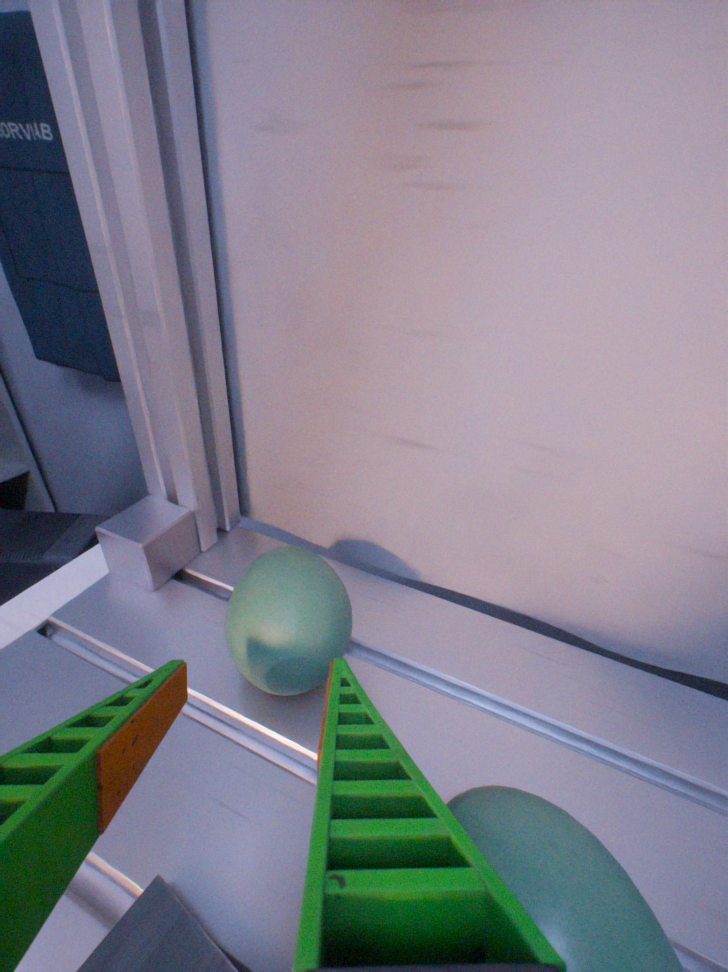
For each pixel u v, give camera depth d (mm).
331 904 59
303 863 146
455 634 233
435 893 60
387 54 151
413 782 81
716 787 176
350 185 176
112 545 235
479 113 148
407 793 79
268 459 275
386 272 186
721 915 142
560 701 204
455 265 174
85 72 162
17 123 674
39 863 75
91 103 167
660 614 209
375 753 90
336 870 63
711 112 130
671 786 184
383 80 155
